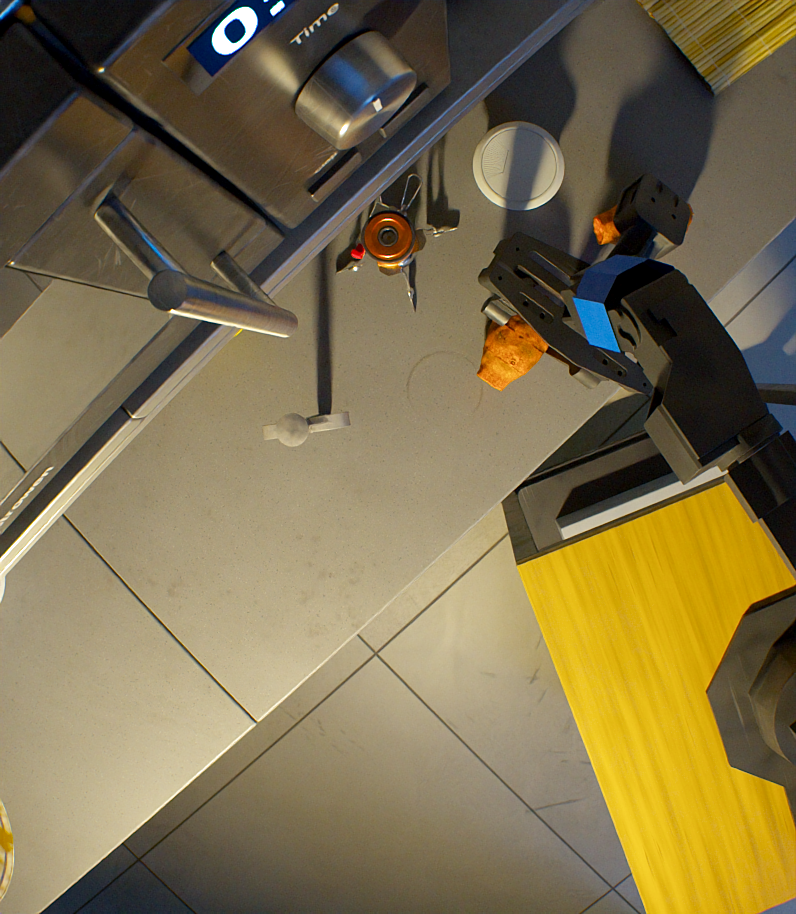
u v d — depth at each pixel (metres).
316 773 1.813
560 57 0.804
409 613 1.776
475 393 0.832
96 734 0.882
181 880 1.854
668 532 0.934
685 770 0.951
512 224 0.819
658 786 0.954
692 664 0.942
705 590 0.936
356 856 1.821
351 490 0.846
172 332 0.466
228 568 0.859
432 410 0.836
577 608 0.947
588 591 0.944
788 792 0.936
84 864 0.894
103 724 0.880
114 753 0.882
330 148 0.417
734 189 0.802
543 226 0.817
